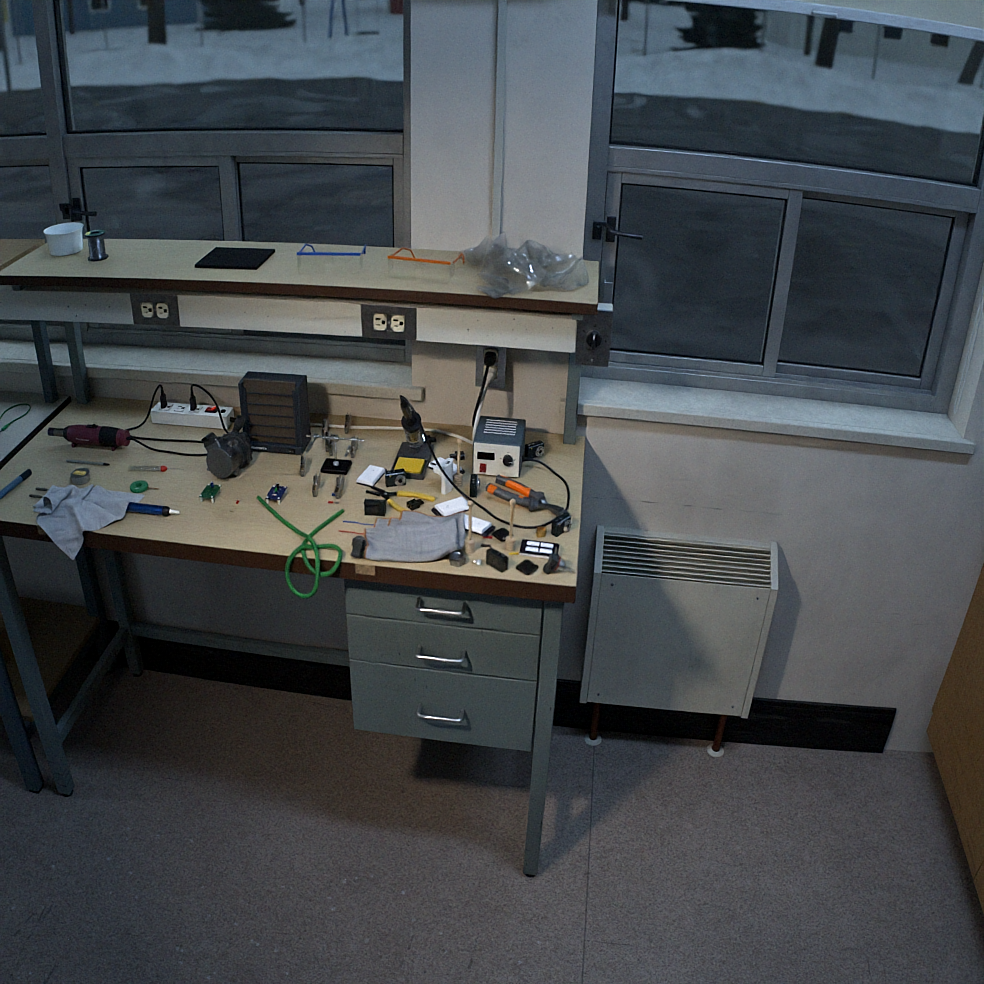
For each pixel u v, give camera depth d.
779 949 2.065
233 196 2.250
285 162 2.224
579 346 1.903
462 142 1.977
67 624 2.692
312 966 2.028
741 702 2.455
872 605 2.382
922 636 2.406
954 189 1.966
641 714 2.653
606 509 2.363
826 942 2.073
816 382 2.252
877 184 1.994
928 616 2.373
